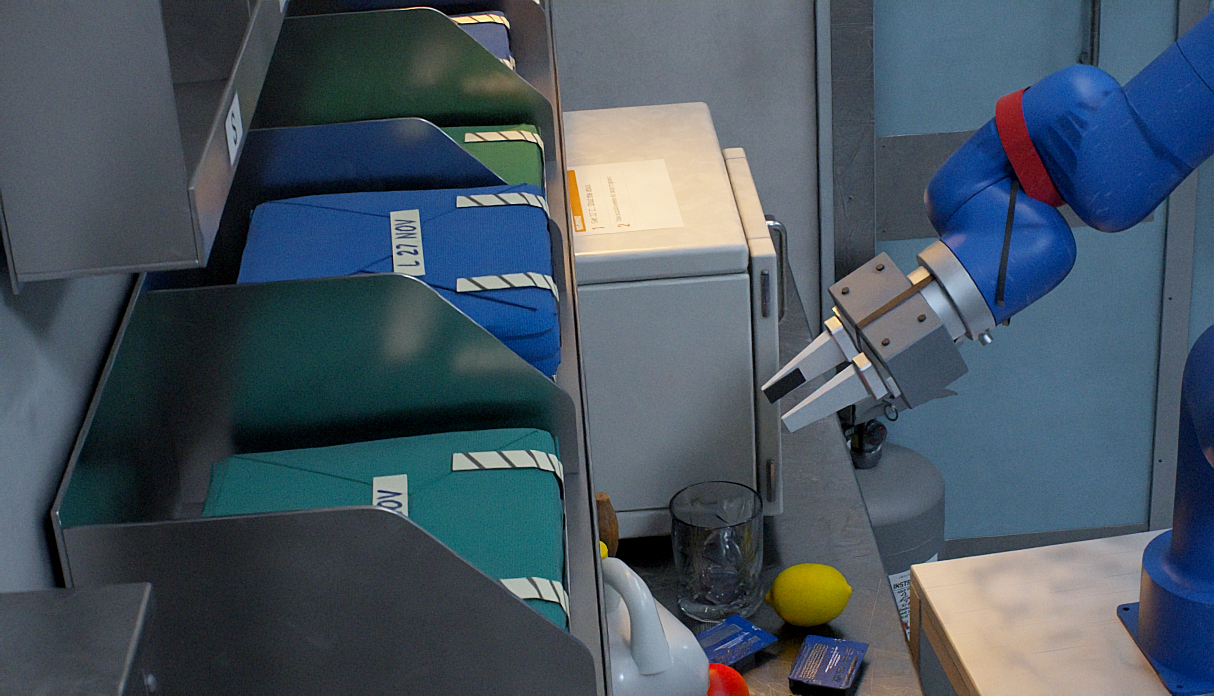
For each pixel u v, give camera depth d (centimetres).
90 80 88.1
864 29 259.6
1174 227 285.6
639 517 191.3
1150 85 147.2
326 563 97.8
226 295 120.8
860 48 260.7
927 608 177.5
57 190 90.2
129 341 114.5
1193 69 145.2
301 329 122.0
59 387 102.7
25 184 89.9
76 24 87.0
